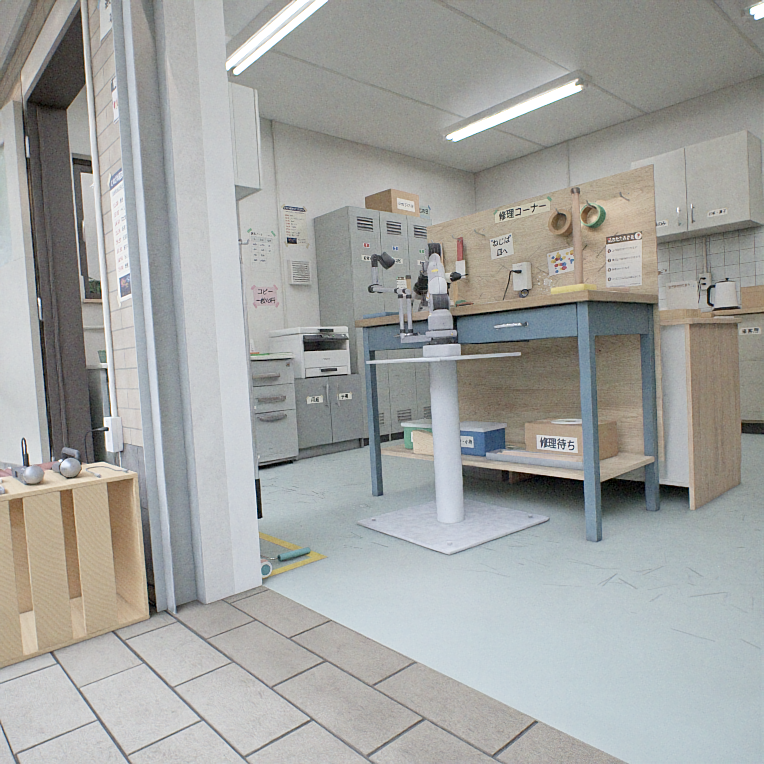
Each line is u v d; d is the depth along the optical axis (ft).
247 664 4.266
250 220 13.970
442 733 3.358
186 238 5.275
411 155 17.527
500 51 11.660
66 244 9.503
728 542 6.188
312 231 15.180
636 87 13.647
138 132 4.987
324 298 15.073
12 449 10.004
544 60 12.105
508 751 3.172
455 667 4.060
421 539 6.785
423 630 4.637
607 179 7.739
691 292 7.729
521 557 6.134
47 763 3.273
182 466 5.429
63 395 9.438
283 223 14.590
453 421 7.325
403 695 3.761
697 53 12.140
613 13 10.500
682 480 7.551
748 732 3.188
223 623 4.972
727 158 13.005
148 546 6.386
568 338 8.349
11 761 3.303
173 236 5.272
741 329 12.765
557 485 9.218
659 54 12.108
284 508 8.780
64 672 4.301
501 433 8.359
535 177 17.892
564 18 10.587
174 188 5.200
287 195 14.669
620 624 4.533
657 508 7.502
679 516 7.211
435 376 7.317
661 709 3.446
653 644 4.199
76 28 7.256
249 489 5.698
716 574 5.371
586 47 11.675
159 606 5.279
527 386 8.926
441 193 18.512
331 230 14.642
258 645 4.546
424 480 10.163
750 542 6.145
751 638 4.189
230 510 5.562
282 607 5.231
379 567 6.089
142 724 3.600
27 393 9.424
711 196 13.313
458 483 7.379
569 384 8.393
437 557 6.287
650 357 7.373
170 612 5.263
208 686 3.995
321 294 15.156
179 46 5.227
